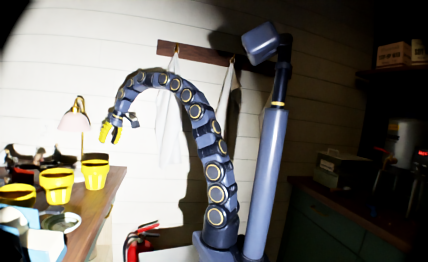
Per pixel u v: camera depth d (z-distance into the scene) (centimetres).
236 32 109.8
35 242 32.6
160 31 100.1
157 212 115.1
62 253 37.1
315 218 112.1
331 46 126.6
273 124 41.4
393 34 119.3
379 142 130.1
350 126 141.0
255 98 118.9
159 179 112.4
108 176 88.2
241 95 116.4
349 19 127.2
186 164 114.9
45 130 93.4
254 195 44.8
